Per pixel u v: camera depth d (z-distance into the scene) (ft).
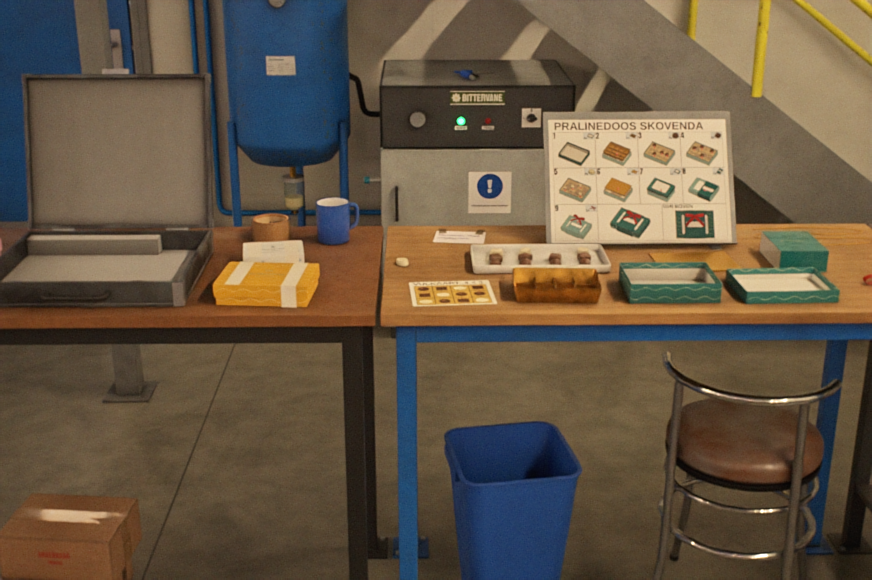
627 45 12.303
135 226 8.328
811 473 8.186
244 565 9.645
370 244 8.570
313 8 13.478
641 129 8.619
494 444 9.165
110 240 8.198
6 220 16.403
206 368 13.537
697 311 7.237
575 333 7.355
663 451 11.567
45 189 8.341
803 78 15.913
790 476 8.021
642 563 9.671
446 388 13.003
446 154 13.545
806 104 16.042
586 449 11.608
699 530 10.162
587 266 7.910
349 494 7.743
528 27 15.606
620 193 8.527
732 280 7.633
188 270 7.472
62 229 8.310
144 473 11.141
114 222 8.375
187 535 10.086
